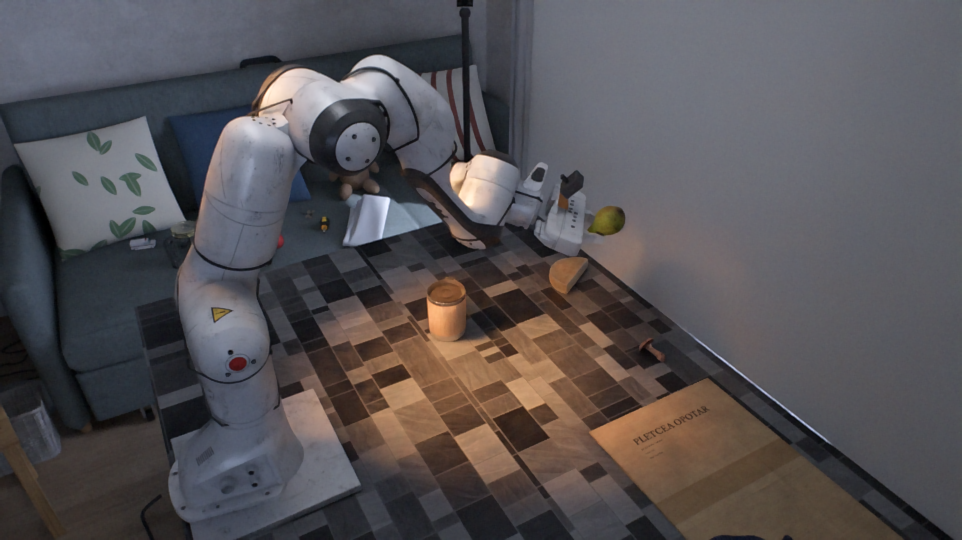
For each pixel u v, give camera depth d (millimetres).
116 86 2538
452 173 1296
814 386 1238
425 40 2903
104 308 2060
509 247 1806
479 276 1694
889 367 1094
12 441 1694
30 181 2343
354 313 1573
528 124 1847
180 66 2609
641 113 1437
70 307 2068
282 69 950
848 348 1151
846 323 1140
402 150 1041
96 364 2049
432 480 1180
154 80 2590
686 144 1347
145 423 2260
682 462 1205
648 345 1443
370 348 1470
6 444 1687
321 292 1643
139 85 2434
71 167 2255
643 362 1428
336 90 897
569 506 1135
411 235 1860
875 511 1126
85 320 2016
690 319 1487
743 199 1259
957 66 885
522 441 1252
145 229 2365
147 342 1493
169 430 1281
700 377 1389
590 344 1477
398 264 1742
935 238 972
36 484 1798
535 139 1841
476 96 2875
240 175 869
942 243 965
